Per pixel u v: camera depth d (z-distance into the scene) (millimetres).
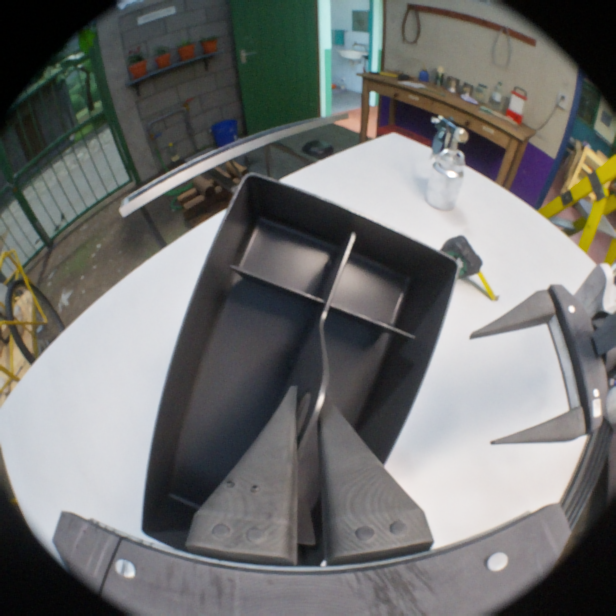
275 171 2184
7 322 629
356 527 56
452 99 1233
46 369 483
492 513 317
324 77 2461
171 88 1820
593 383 140
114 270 1653
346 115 1054
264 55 1901
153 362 505
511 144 1101
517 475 348
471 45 1053
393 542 50
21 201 1355
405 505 62
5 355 877
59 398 445
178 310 573
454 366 484
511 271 609
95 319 566
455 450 397
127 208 731
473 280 595
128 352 517
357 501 66
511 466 361
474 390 454
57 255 1838
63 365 493
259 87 2180
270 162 1673
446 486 363
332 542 54
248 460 84
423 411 443
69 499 313
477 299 565
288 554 50
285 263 254
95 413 437
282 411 116
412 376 200
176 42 1449
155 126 2010
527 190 1533
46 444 374
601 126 1929
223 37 1681
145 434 424
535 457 359
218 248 185
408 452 405
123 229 1904
